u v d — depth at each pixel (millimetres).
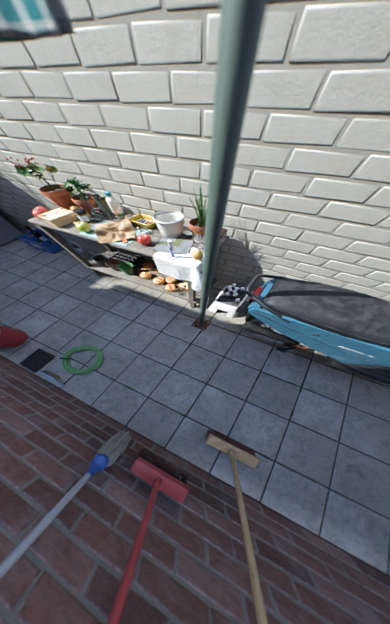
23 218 1866
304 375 1170
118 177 849
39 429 734
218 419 1031
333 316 611
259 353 1260
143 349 1289
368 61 343
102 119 631
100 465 595
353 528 786
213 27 372
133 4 384
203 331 1369
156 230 969
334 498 841
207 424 1018
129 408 1068
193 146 598
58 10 173
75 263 1852
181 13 372
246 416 1038
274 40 359
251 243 923
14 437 646
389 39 316
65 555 398
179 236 923
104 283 1679
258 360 1231
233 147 212
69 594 346
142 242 849
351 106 398
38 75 578
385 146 436
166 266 888
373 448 946
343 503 831
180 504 652
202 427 1009
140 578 410
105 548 438
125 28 418
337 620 488
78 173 929
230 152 217
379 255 710
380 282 837
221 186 259
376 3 293
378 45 324
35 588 337
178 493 637
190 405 1074
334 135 451
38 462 588
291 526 766
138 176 799
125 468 712
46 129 756
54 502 492
